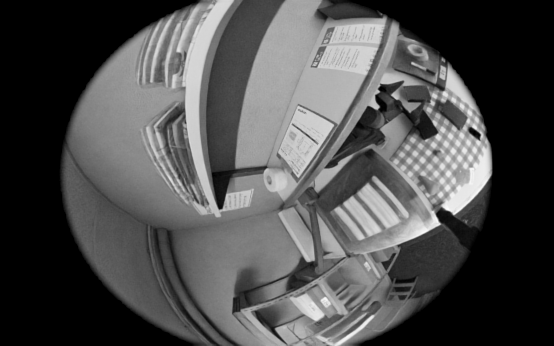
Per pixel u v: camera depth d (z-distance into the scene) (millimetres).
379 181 442
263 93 307
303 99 299
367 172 503
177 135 140
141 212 448
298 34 132
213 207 314
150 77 52
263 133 447
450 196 132
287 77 279
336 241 769
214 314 273
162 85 146
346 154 471
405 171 356
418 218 257
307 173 356
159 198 456
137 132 197
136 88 97
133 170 269
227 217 1004
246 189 734
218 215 373
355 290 622
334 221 725
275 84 291
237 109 323
